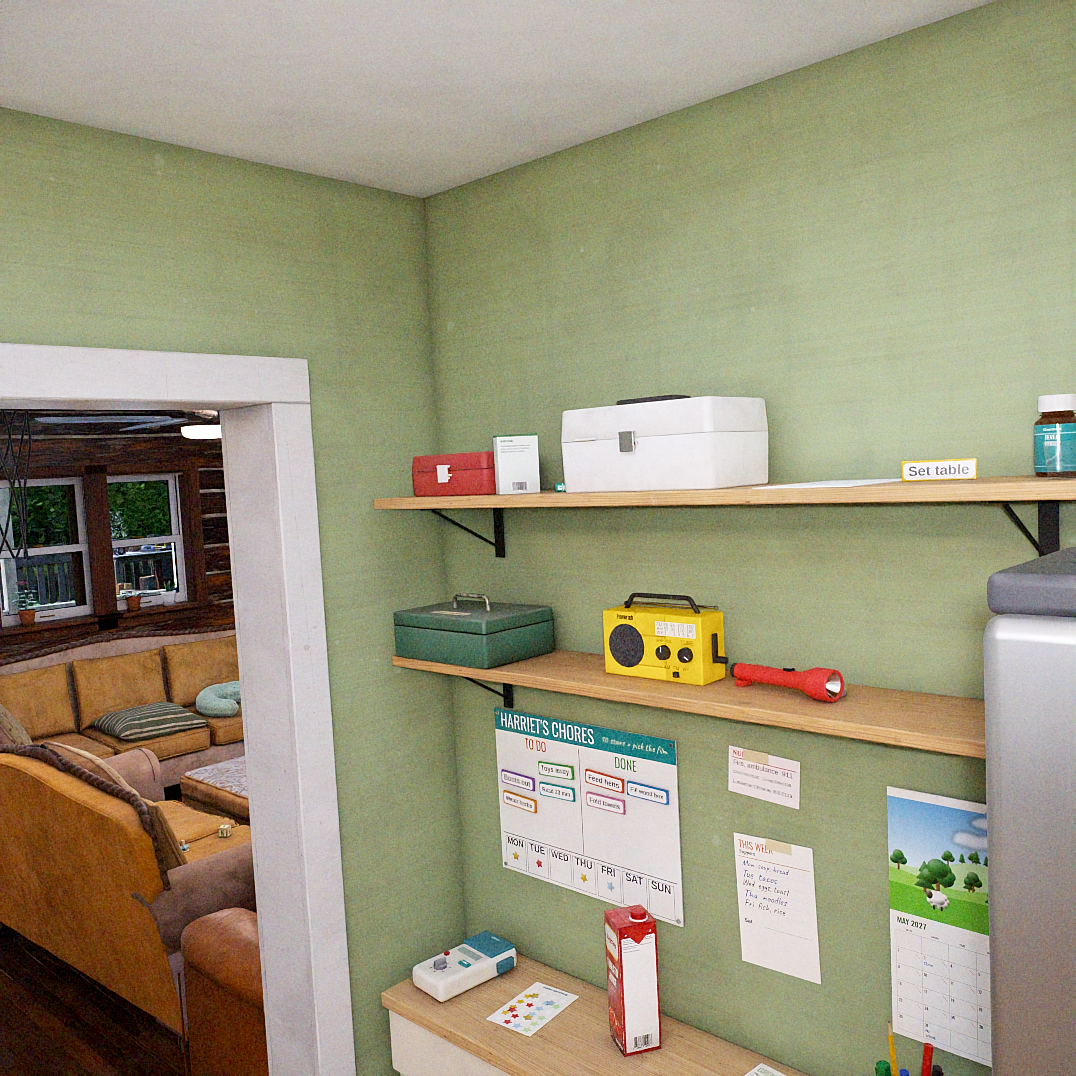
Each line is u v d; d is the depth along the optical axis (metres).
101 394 1.496
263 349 1.722
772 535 1.514
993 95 1.245
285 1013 1.871
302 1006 1.826
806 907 1.529
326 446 1.821
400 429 1.950
